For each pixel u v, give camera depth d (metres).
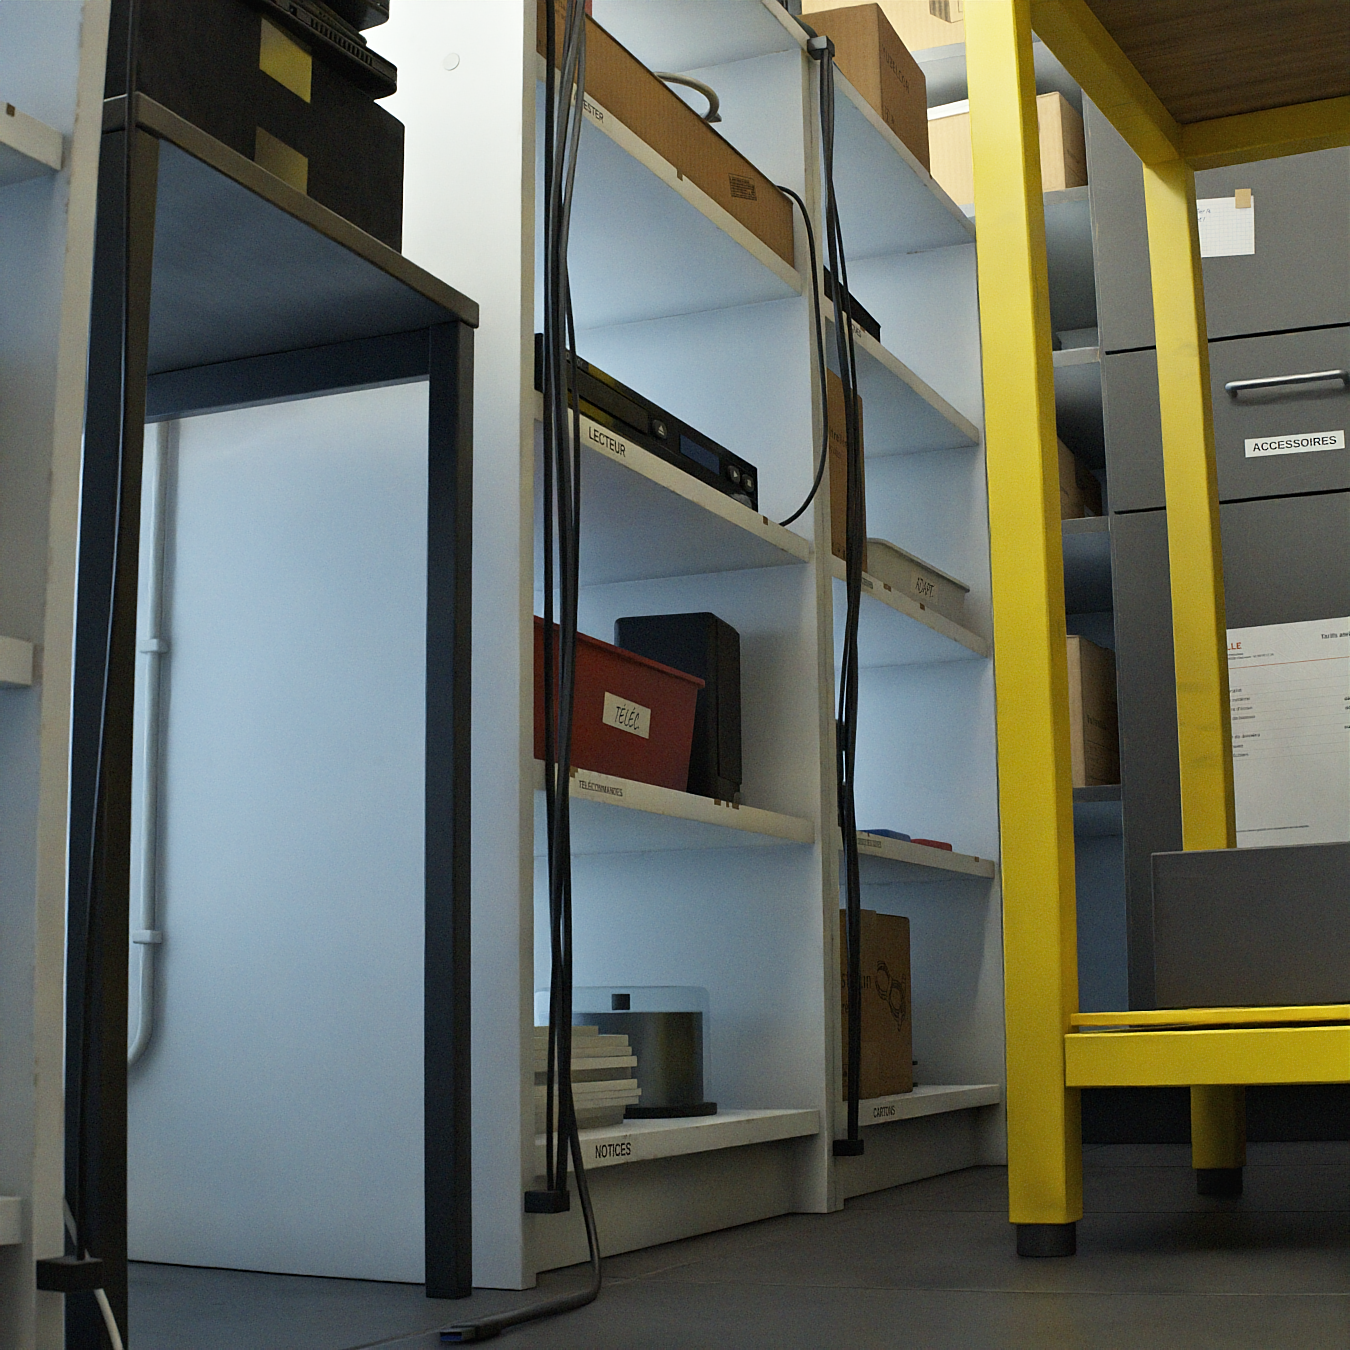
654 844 1.608
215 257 1.093
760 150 1.734
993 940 2.067
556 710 1.306
